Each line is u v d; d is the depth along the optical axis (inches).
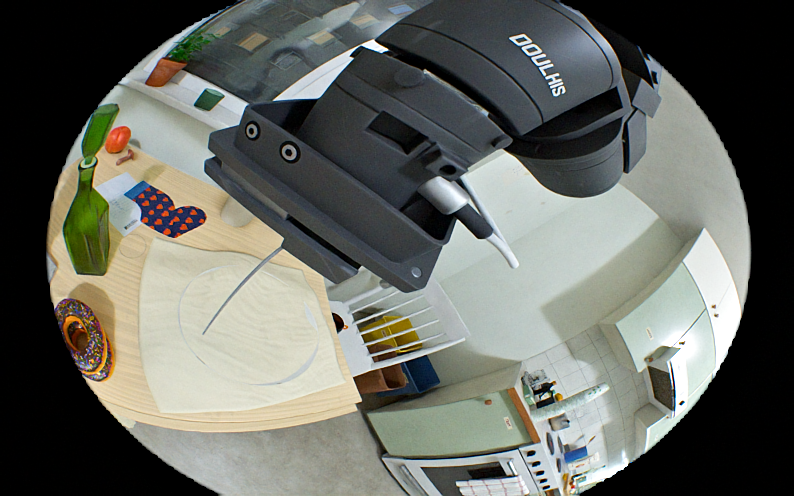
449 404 26.44
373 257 2.58
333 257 3.00
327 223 2.40
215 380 6.09
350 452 22.57
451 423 23.99
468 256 54.27
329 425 27.11
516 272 51.72
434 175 2.16
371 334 52.49
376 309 68.92
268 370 9.12
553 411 16.92
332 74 14.19
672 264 20.95
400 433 26.63
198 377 5.50
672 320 14.16
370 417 31.57
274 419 7.43
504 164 29.26
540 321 42.76
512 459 12.60
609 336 27.63
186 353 5.88
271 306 13.16
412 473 17.60
